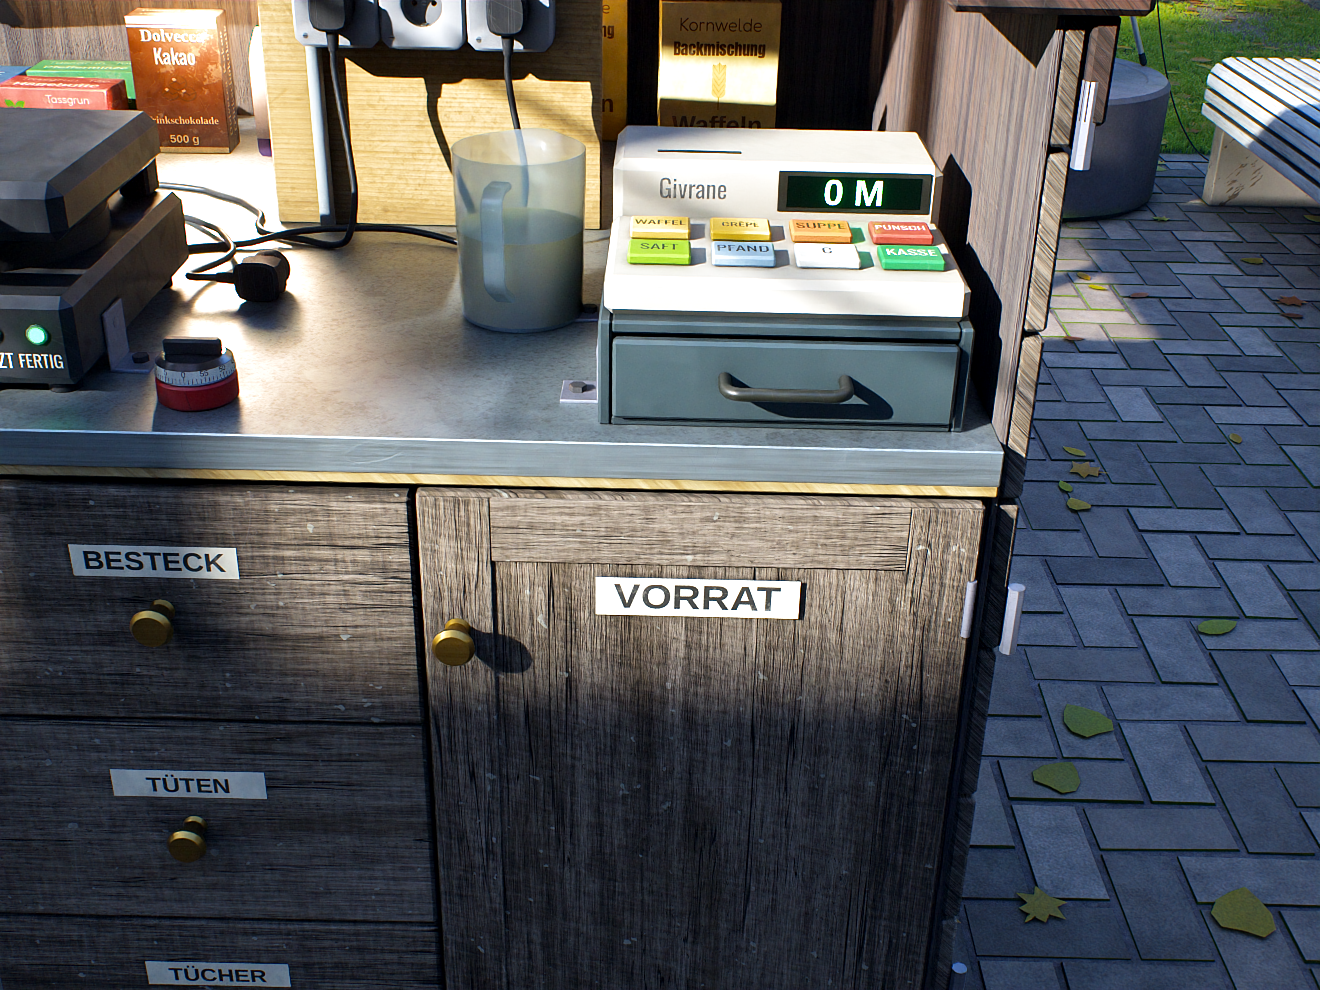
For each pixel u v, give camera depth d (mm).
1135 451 3251
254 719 1250
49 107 1798
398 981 1383
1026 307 1102
